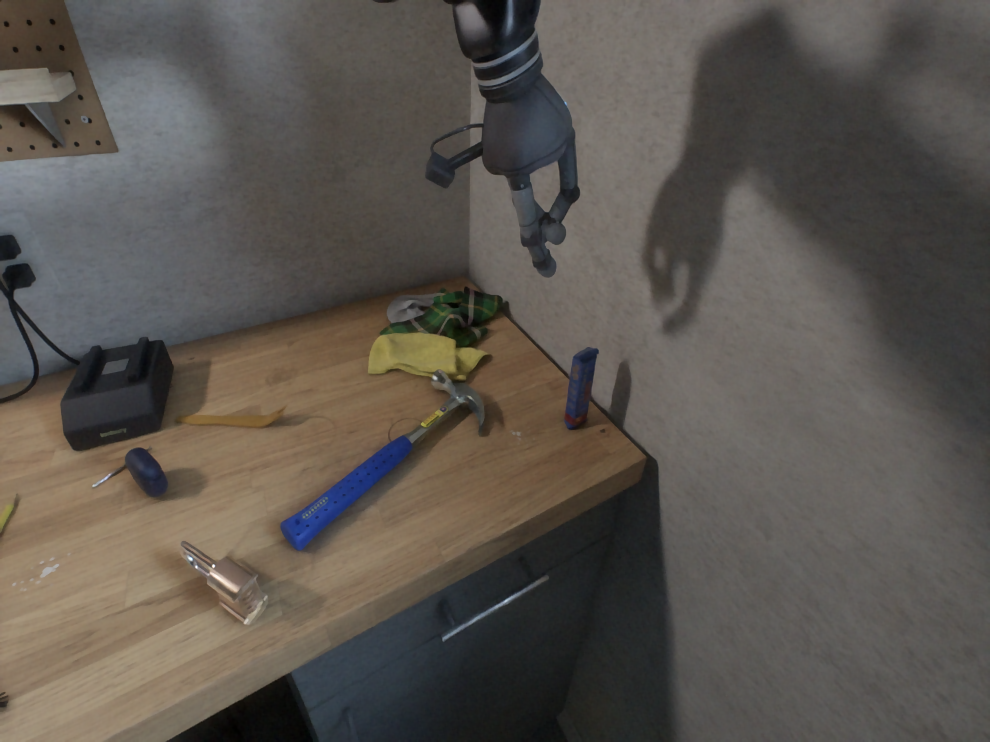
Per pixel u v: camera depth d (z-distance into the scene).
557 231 0.468
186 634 0.439
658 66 0.505
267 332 0.857
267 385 0.735
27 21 0.557
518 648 0.788
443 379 0.718
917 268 0.346
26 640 0.432
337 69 0.762
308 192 0.828
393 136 0.858
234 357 0.792
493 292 0.997
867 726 0.460
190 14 0.644
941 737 0.400
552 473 0.609
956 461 0.350
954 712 0.387
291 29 0.707
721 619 0.604
